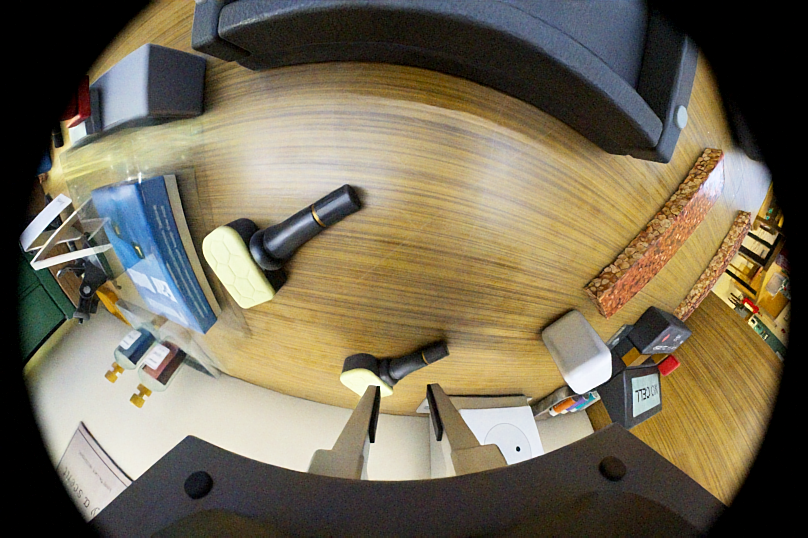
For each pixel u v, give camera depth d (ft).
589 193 0.171
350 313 0.328
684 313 0.253
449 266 0.261
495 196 0.195
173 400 0.441
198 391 0.522
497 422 0.451
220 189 0.184
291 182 0.190
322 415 0.630
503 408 0.488
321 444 0.545
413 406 0.619
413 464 0.546
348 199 0.178
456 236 0.232
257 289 0.227
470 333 0.351
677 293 0.250
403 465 0.539
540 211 0.199
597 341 0.226
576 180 0.165
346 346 0.393
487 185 0.188
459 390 0.522
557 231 0.213
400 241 0.240
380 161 0.179
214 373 0.559
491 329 0.342
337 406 0.677
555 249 0.230
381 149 0.170
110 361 0.354
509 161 0.168
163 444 0.303
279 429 0.542
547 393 0.585
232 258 0.196
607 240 0.207
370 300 0.307
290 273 0.277
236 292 0.227
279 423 0.559
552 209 0.195
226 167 0.166
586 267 0.242
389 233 0.234
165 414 0.384
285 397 0.645
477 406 0.516
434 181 0.191
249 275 0.213
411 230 0.230
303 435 0.552
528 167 0.168
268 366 0.503
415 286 0.285
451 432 0.183
